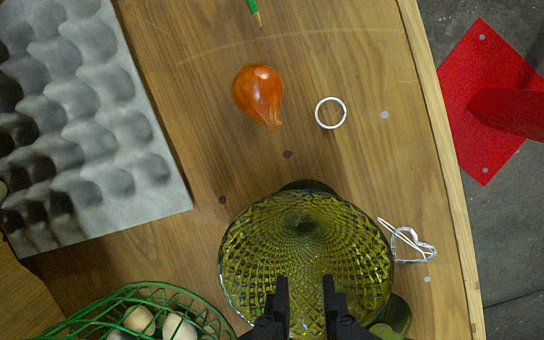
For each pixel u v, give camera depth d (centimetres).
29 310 40.0
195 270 39.0
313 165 33.1
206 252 38.0
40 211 39.6
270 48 30.5
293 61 30.5
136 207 35.2
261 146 33.3
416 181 32.1
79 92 33.2
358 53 29.5
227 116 33.0
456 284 34.6
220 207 36.1
